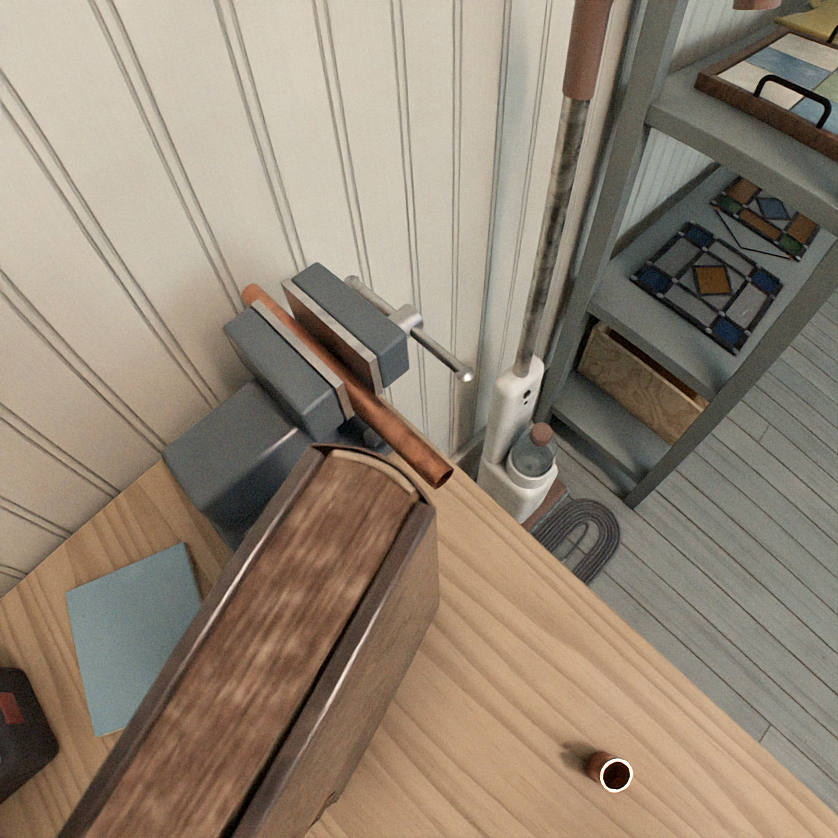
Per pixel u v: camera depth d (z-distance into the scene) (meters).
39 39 0.175
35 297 0.256
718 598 1.077
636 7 0.469
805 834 0.221
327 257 0.430
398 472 0.138
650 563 1.134
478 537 0.328
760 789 0.235
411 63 0.341
